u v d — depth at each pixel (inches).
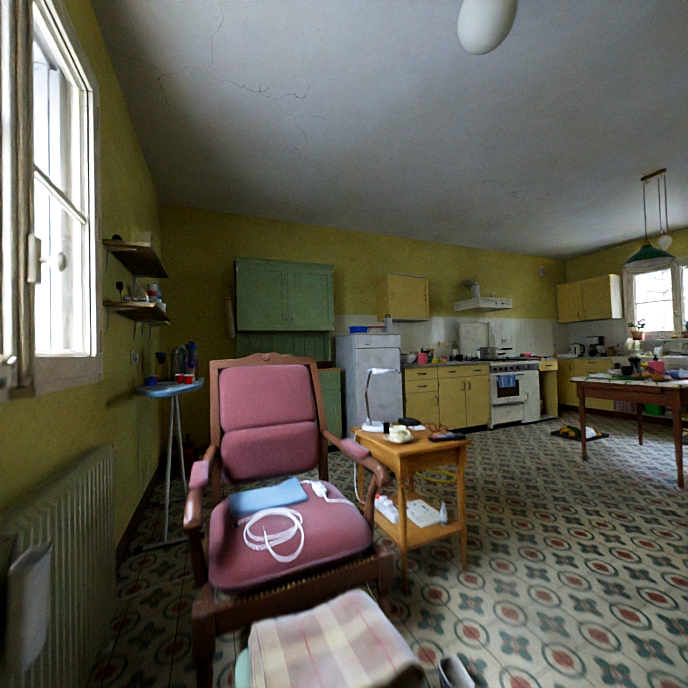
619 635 43.55
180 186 107.44
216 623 33.92
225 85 67.84
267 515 45.93
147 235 85.57
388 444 55.00
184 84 67.30
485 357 157.11
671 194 123.68
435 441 54.99
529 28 57.61
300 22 55.39
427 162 97.85
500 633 44.38
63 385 38.63
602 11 55.04
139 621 48.20
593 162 100.46
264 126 80.37
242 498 50.14
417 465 53.46
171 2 51.68
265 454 55.10
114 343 60.23
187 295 121.50
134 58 61.14
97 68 54.04
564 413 187.80
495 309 164.73
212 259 125.47
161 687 38.45
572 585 52.88
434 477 99.28
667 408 153.63
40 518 24.97
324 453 60.94
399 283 147.64
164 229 119.06
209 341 124.11
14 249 28.36
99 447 42.70
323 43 59.27
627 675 38.26
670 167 104.62
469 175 105.89
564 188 116.50
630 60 64.71
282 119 78.15
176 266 120.29
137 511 75.05
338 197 118.28
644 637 43.14
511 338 191.66
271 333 133.34
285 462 56.48
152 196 102.96
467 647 42.45
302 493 51.36
